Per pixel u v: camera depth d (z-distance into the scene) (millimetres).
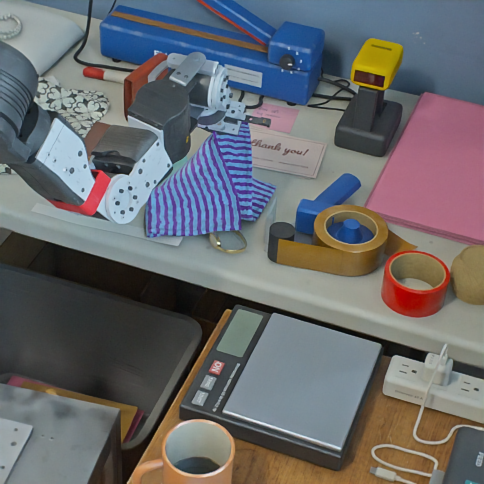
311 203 1669
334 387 1385
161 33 1978
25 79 1143
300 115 1938
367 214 1653
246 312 1492
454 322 1560
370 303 1581
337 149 1865
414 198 1753
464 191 1773
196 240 1667
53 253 2599
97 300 2222
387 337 1575
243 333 1462
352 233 1618
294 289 1596
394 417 1408
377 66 1757
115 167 1330
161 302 2457
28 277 2251
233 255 1645
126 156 1317
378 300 1587
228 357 1427
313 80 1943
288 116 1933
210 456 1299
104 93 1954
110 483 1821
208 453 1297
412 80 2030
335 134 1854
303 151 1850
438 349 1555
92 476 1665
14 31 1985
